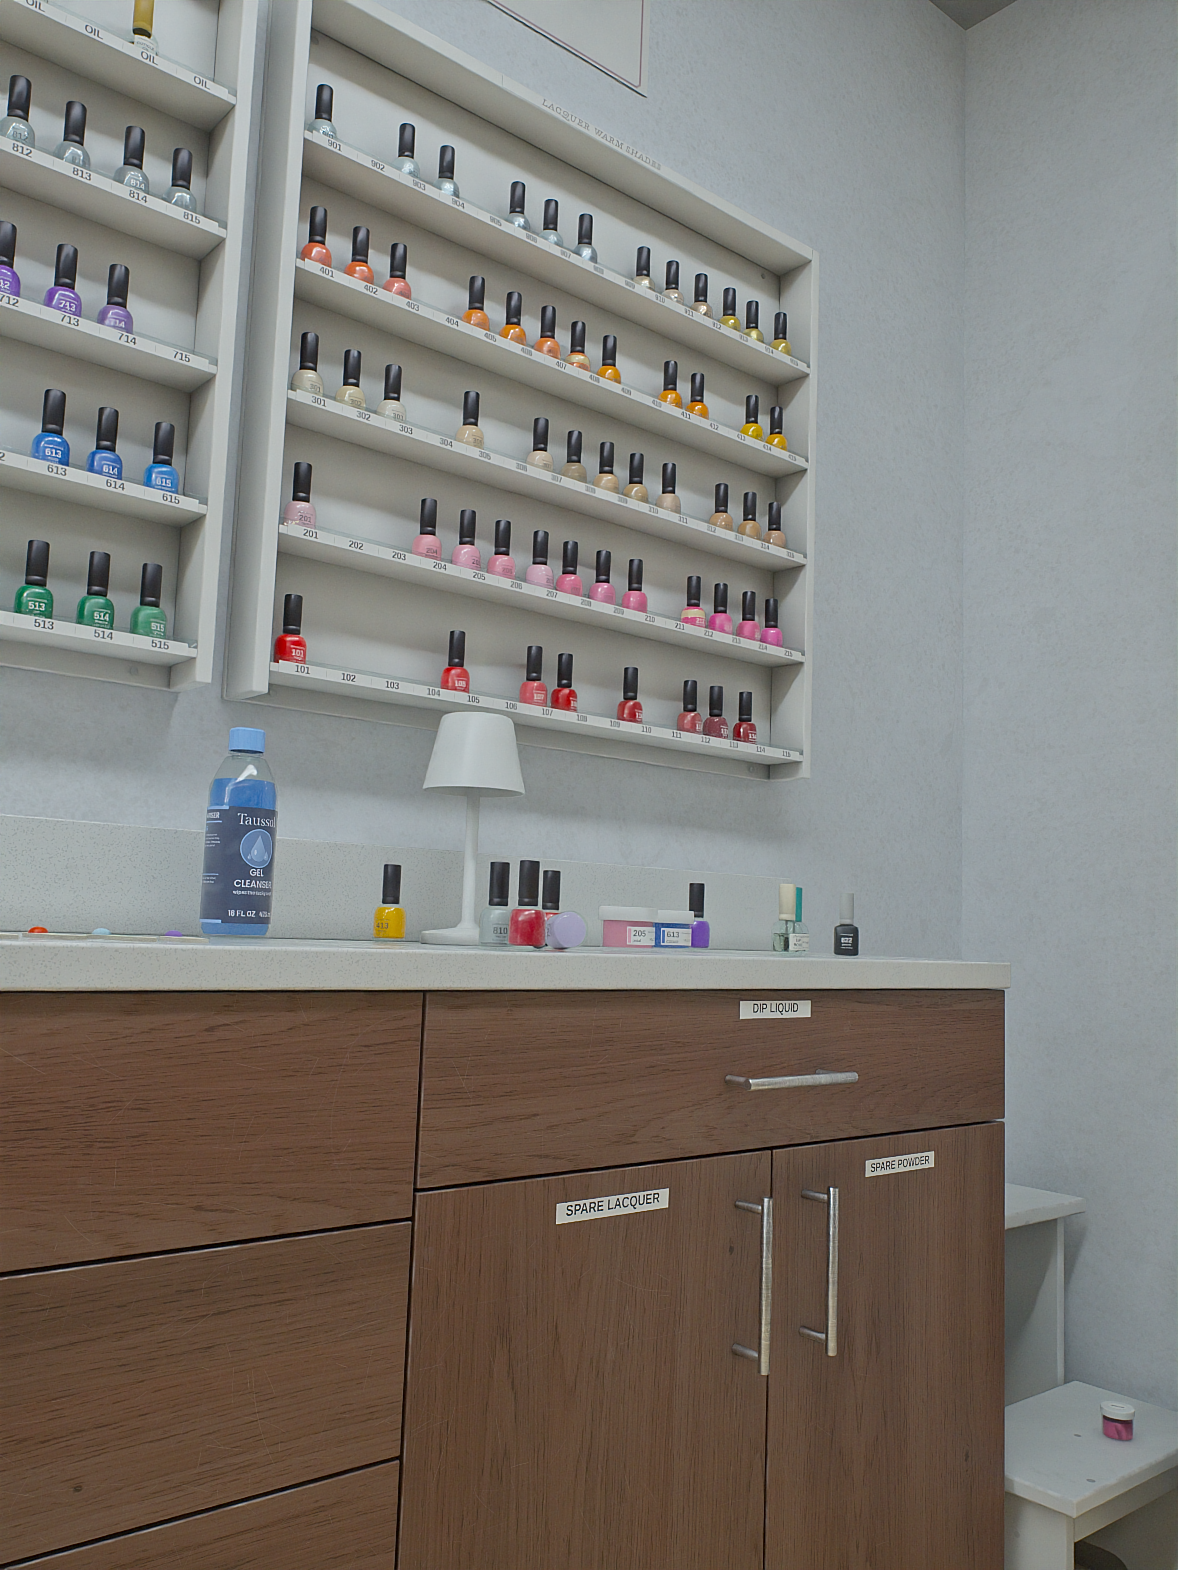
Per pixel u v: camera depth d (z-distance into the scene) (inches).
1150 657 72.13
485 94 56.63
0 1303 30.17
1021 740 77.85
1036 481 78.81
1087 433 76.48
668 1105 44.37
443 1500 37.62
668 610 64.17
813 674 71.97
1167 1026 69.37
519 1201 40.04
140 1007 32.73
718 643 63.55
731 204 65.52
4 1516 29.95
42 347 44.95
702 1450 44.43
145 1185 32.54
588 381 58.44
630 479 61.57
